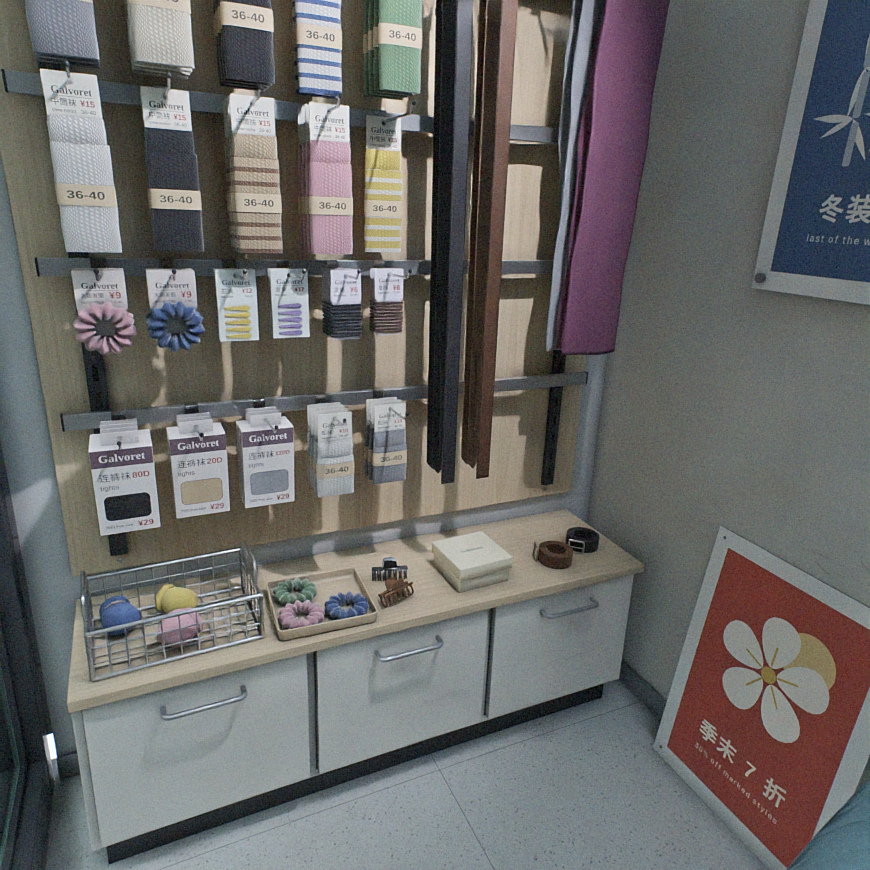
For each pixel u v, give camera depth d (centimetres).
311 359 145.2
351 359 149.1
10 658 135.3
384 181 131.5
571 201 144.3
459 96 124.1
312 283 140.2
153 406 134.7
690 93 147.1
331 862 135.5
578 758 162.7
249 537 152.2
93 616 134.5
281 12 122.9
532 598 153.4
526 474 180.4
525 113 148.3
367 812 146.4
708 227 146.0
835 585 128.0
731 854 141.1
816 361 126.5
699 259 149.1
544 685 164.2
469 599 146.5
